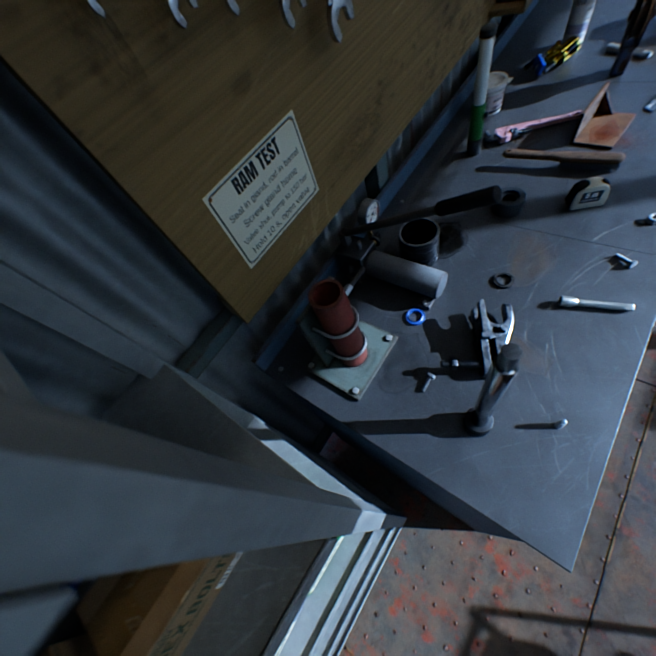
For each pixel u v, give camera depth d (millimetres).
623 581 1098
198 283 674
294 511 233
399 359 753
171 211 472
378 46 688
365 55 667
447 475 609
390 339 766
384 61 722
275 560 355
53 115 343
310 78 579
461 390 680
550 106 1046
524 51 1241
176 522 129
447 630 1150
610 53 1094
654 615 1044
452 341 740
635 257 721
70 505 89
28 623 89
